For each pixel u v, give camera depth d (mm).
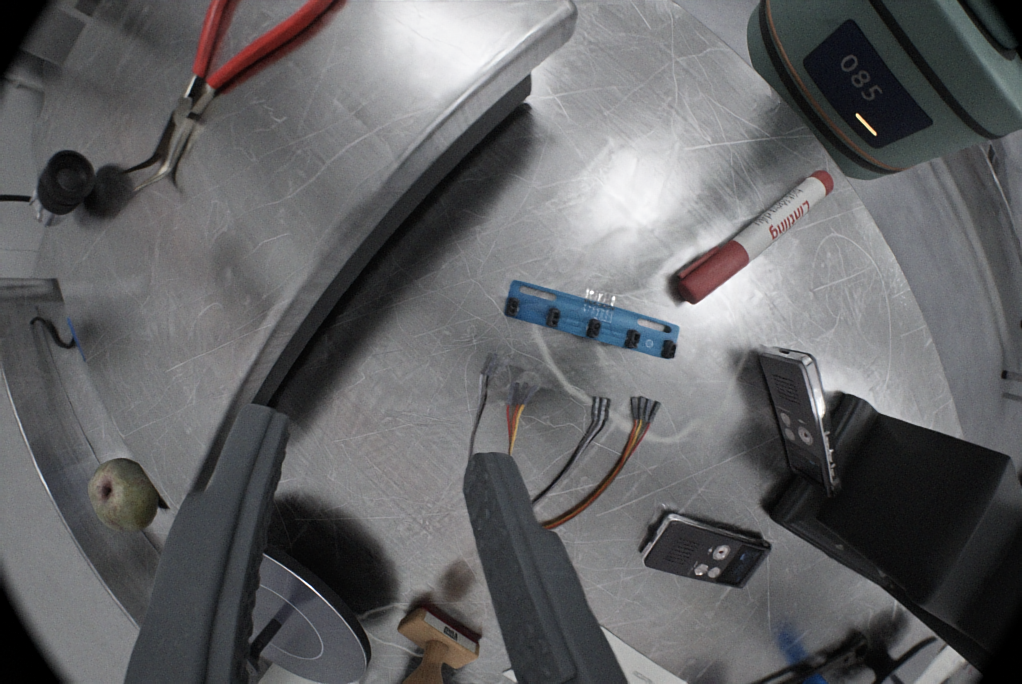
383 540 203
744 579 179
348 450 198
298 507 205
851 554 165
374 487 199
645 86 169
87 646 113
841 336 173
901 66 155
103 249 120
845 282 170
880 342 171
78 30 153
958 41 92
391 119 106
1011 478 62
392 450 196
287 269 113
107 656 124
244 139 110
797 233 170
